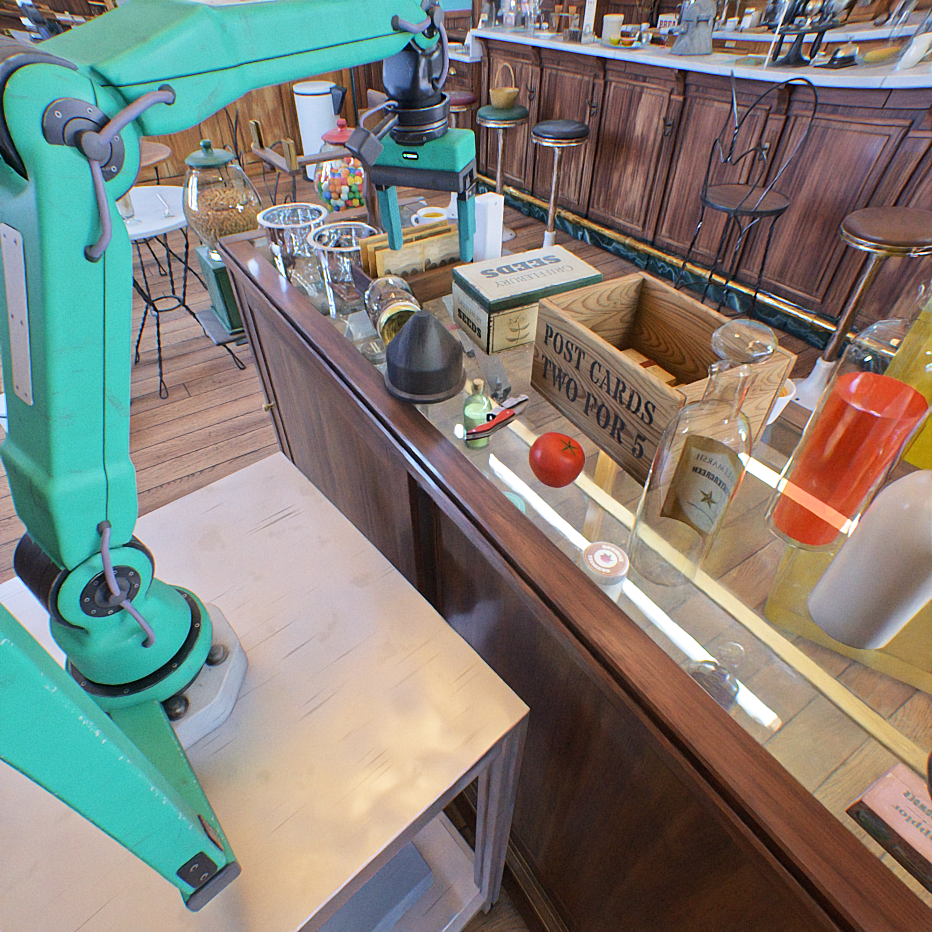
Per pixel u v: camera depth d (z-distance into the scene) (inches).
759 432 27.15
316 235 42.44
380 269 37.57
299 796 22.64
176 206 93.25
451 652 27.08
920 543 16.59
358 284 40.09
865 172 97.95
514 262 35.95
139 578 20.09
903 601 17.98
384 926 41.66
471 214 25.49
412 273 39.08
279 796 22.64
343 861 21.02
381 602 29.17
